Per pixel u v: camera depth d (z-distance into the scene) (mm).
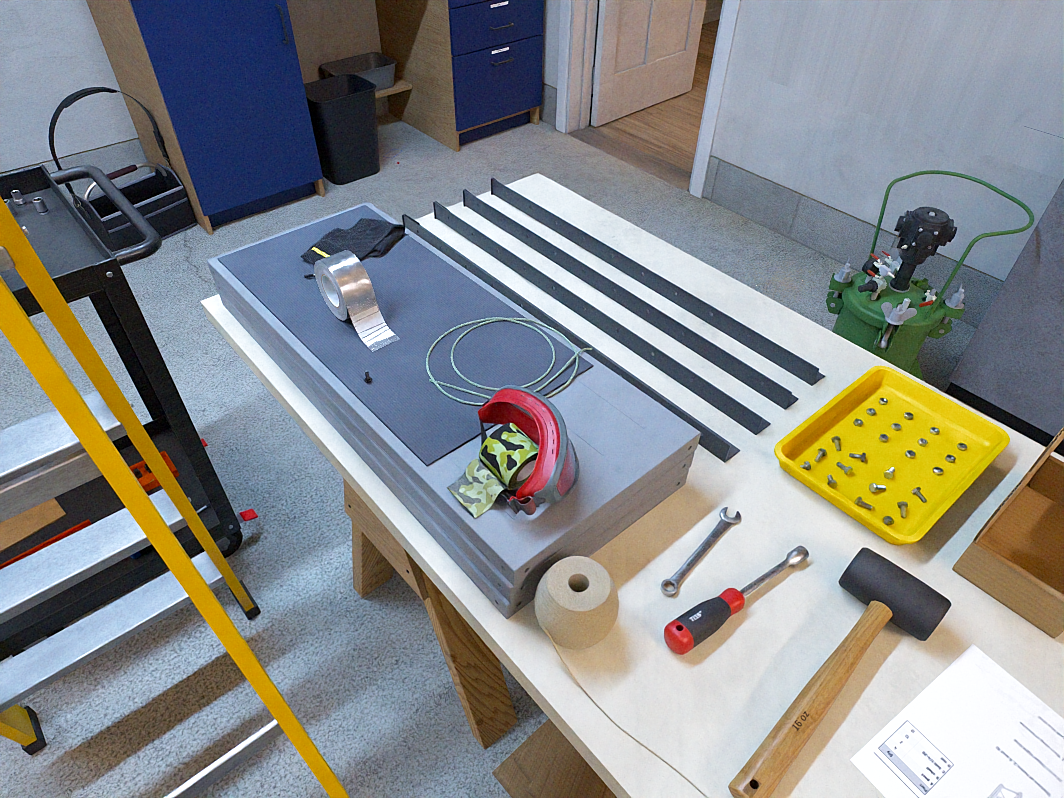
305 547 1749
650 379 1057
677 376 1047
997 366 1965
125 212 1251
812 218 2726
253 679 704
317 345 958
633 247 1327
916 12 2143
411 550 851
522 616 771
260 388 2166
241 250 1129
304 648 1558
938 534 858
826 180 2611
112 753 1394
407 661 1539
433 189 3116
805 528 862
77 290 1113
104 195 2705
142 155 3051
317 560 1722
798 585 804
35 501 532
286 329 988
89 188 2560
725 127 2842
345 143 3016
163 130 2621
